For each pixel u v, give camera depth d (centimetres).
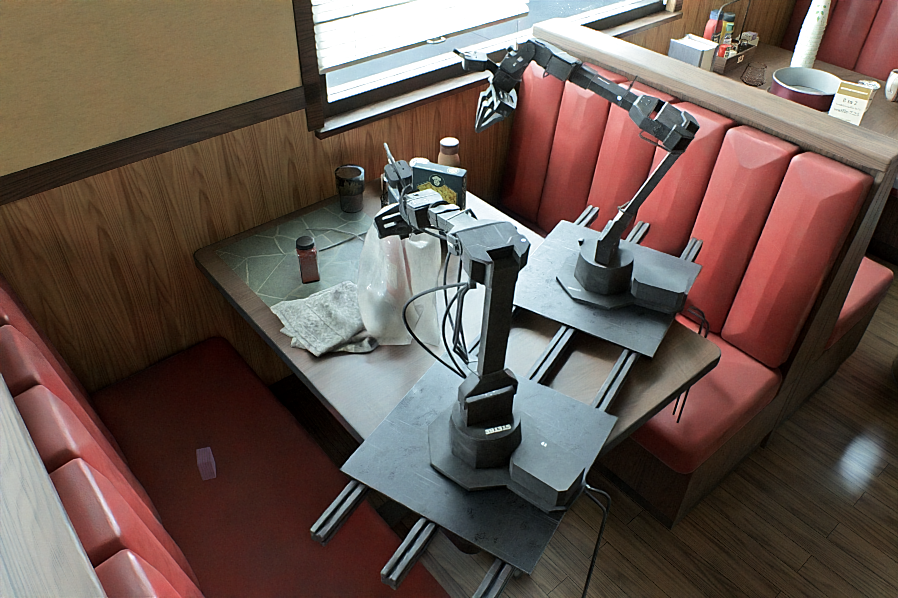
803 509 210.7
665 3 268.4
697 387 187.2
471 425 123.6
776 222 179.0
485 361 114.5
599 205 220.6
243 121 177.6
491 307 106.1
